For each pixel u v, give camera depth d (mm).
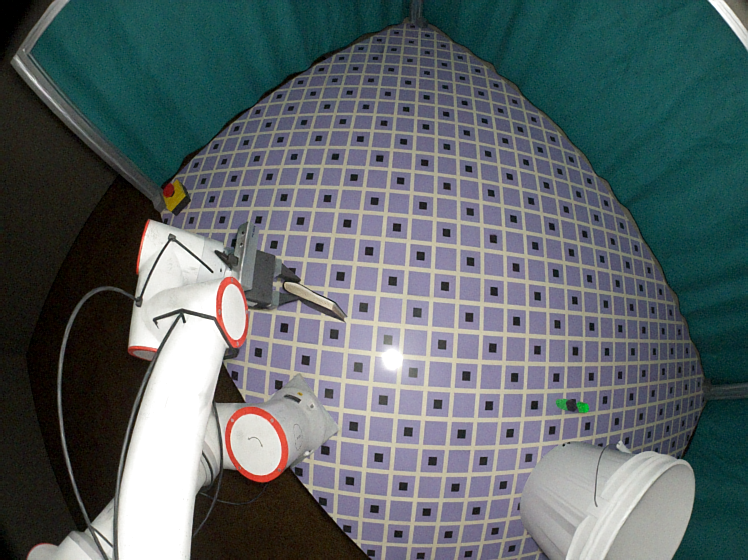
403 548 552
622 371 634
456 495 582
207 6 403
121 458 133
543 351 648
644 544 304
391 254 692
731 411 427
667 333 654
